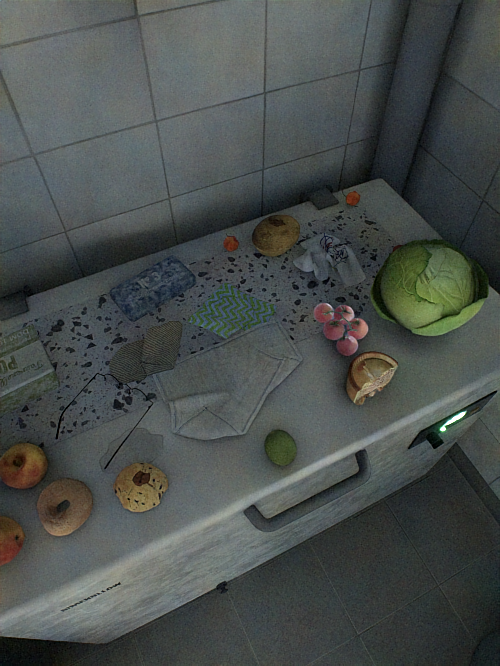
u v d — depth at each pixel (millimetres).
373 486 1279
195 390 870
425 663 1326
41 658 1190
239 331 947
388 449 994
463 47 1005
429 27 953
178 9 811
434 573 1466
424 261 831
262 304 981
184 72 903
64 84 820
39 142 877
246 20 878
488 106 1007
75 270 1152
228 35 885
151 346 889
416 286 829
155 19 806
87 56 802
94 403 855
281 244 1037
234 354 915
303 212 1151
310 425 835
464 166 1136
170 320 962
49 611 770
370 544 1518
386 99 1186
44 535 726
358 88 1120
